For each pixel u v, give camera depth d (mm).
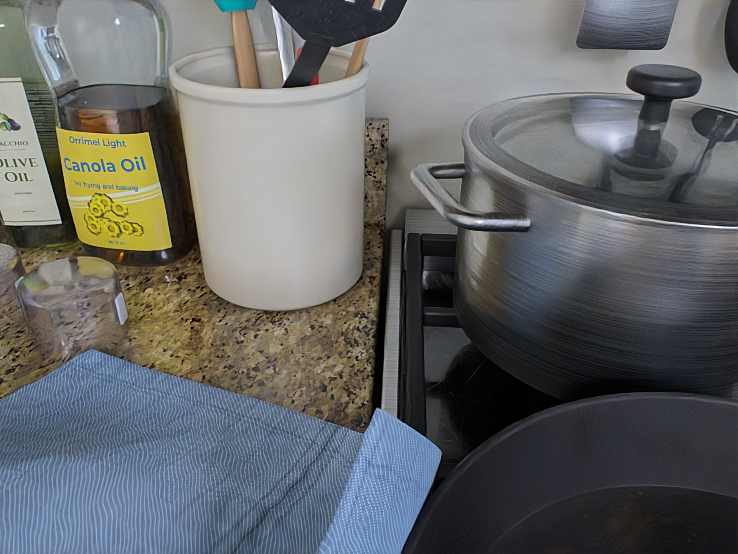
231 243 443
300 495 325
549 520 272
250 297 464
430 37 519
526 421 262
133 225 499
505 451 257
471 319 377
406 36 520
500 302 344
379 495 198
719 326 296
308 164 412
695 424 279
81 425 353
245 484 327
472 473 244
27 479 291
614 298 297
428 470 230
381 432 199
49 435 339
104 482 300
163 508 302
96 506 291
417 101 549
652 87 322
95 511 290
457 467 241
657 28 465
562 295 311
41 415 366
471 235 358
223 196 424
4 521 274
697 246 272
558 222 294
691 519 273
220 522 305
